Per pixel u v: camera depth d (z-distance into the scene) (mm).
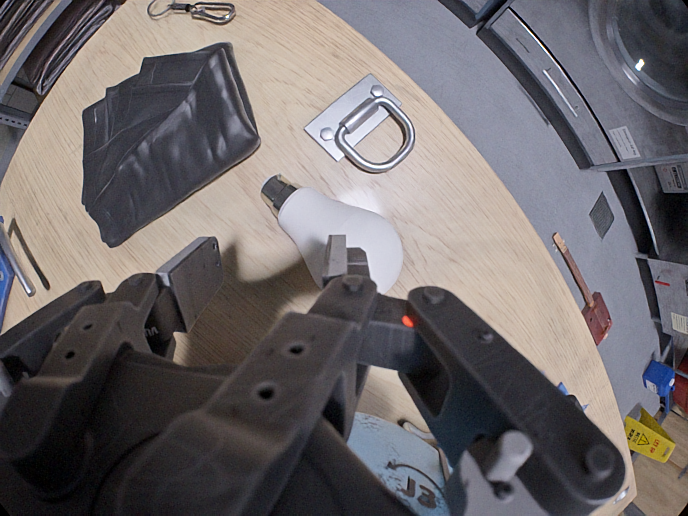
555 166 1135
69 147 180
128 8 166
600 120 809
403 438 100
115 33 169
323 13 188
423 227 215
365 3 979
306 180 205
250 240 206
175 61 168
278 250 209
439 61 1038
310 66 194
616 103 677
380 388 229
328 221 164
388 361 67
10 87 602
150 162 175
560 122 1044
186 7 173
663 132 548
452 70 1047
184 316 83
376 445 86
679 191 856
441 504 68
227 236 204
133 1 165
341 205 174
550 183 1142
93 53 169
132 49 175
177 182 181
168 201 187
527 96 1085
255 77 192
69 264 193
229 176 199
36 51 496
